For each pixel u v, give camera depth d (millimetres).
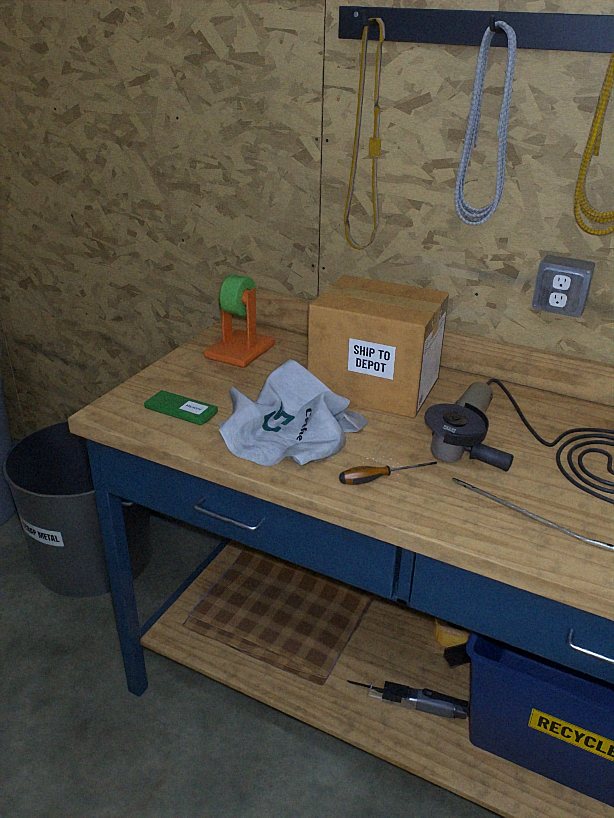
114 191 2001
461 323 1694
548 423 1517
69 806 1709
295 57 1592
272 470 1357
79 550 2172
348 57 1538
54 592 2299
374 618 1967
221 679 1793
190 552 2469
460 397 1606
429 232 1630
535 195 1488
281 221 1796
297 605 1977
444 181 1562
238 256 1905
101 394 2421
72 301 2282
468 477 1347
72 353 2396
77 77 1887
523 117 1432
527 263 1559
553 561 1155
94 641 2133
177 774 1782
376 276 1742
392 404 1528
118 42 1783
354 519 1254
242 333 1825
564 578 1123
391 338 1455
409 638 1909
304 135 1665
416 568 1276
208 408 1516
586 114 1378
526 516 1252
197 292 2026
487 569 1167
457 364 1711
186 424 1491
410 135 1552
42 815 1690
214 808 1710
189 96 1758
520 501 1288
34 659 2074
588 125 1385
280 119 1675
